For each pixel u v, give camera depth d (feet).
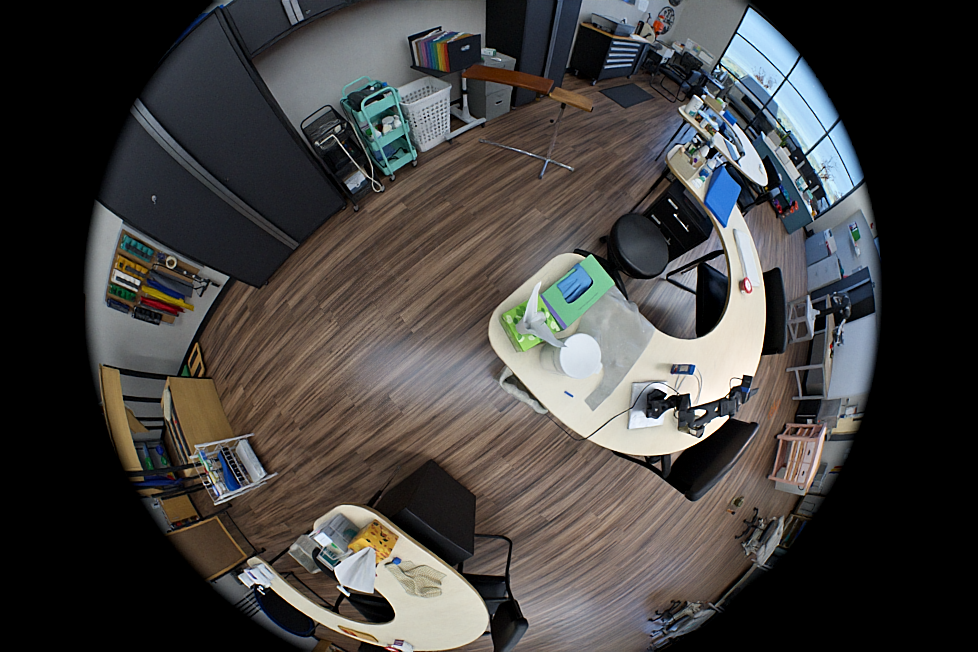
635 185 5.856
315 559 1.828
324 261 5.198
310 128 3.690
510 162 5.914
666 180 6.010
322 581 2.532
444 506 2.790
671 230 3.933
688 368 1.964
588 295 2.276
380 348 4.709
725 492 3.279
